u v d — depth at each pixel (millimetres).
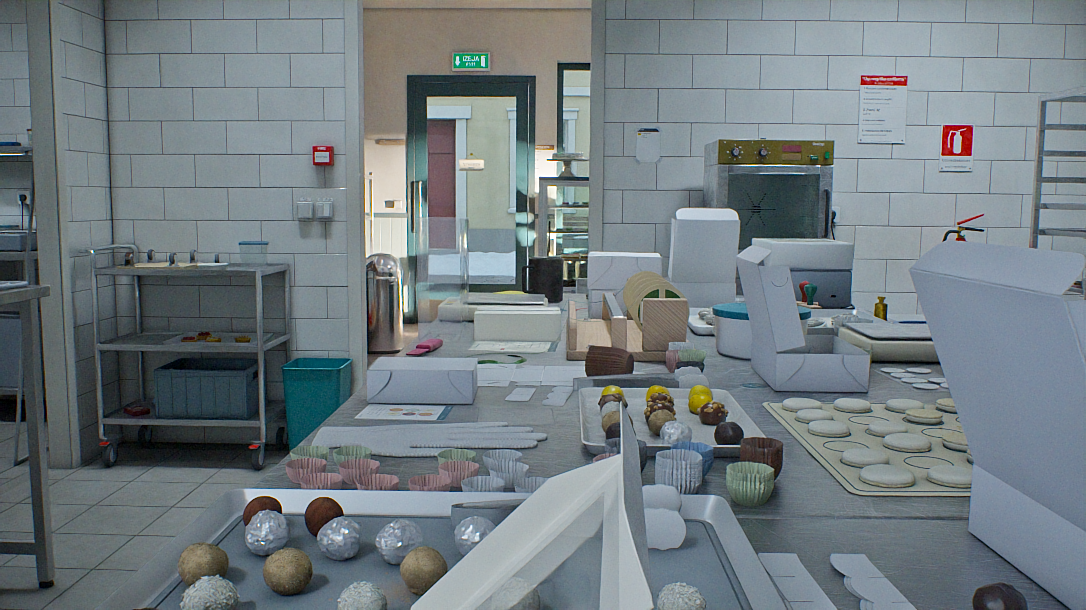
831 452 942
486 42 8326
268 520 647
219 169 4227
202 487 3712
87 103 4027
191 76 4180
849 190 4164
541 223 5912
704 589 602
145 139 4219
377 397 1158
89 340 4075
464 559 410
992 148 4125
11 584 2750
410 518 732
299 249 4261
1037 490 610
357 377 4318
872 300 4220
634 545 243
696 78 4124
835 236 4190
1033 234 3721
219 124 4203
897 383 1314
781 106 4129
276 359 4325
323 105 4182
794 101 4124
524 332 1680
